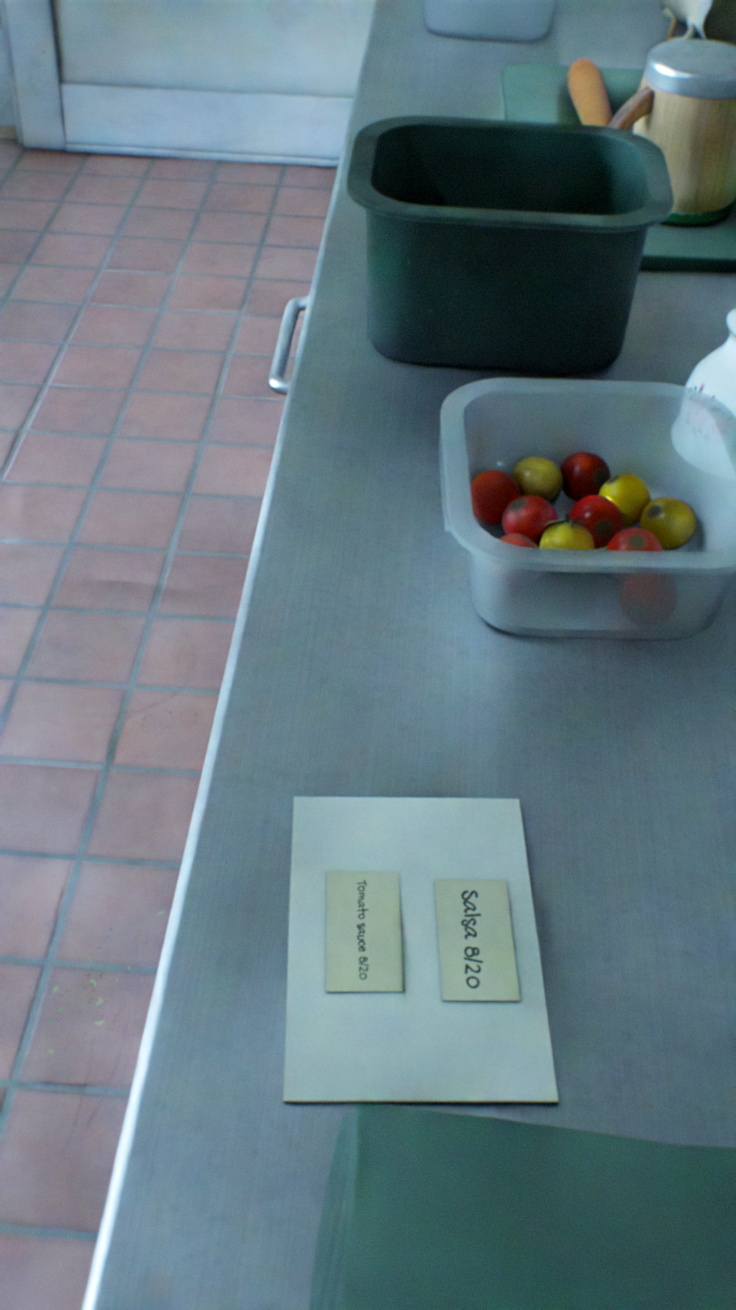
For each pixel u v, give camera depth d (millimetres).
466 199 967
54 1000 1602
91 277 2947
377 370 908
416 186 962
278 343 1125
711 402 809
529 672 691
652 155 907
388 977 549
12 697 1977
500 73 1334
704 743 657
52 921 1686
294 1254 468
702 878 596
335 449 836
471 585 742
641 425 867
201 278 2959
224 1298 456
